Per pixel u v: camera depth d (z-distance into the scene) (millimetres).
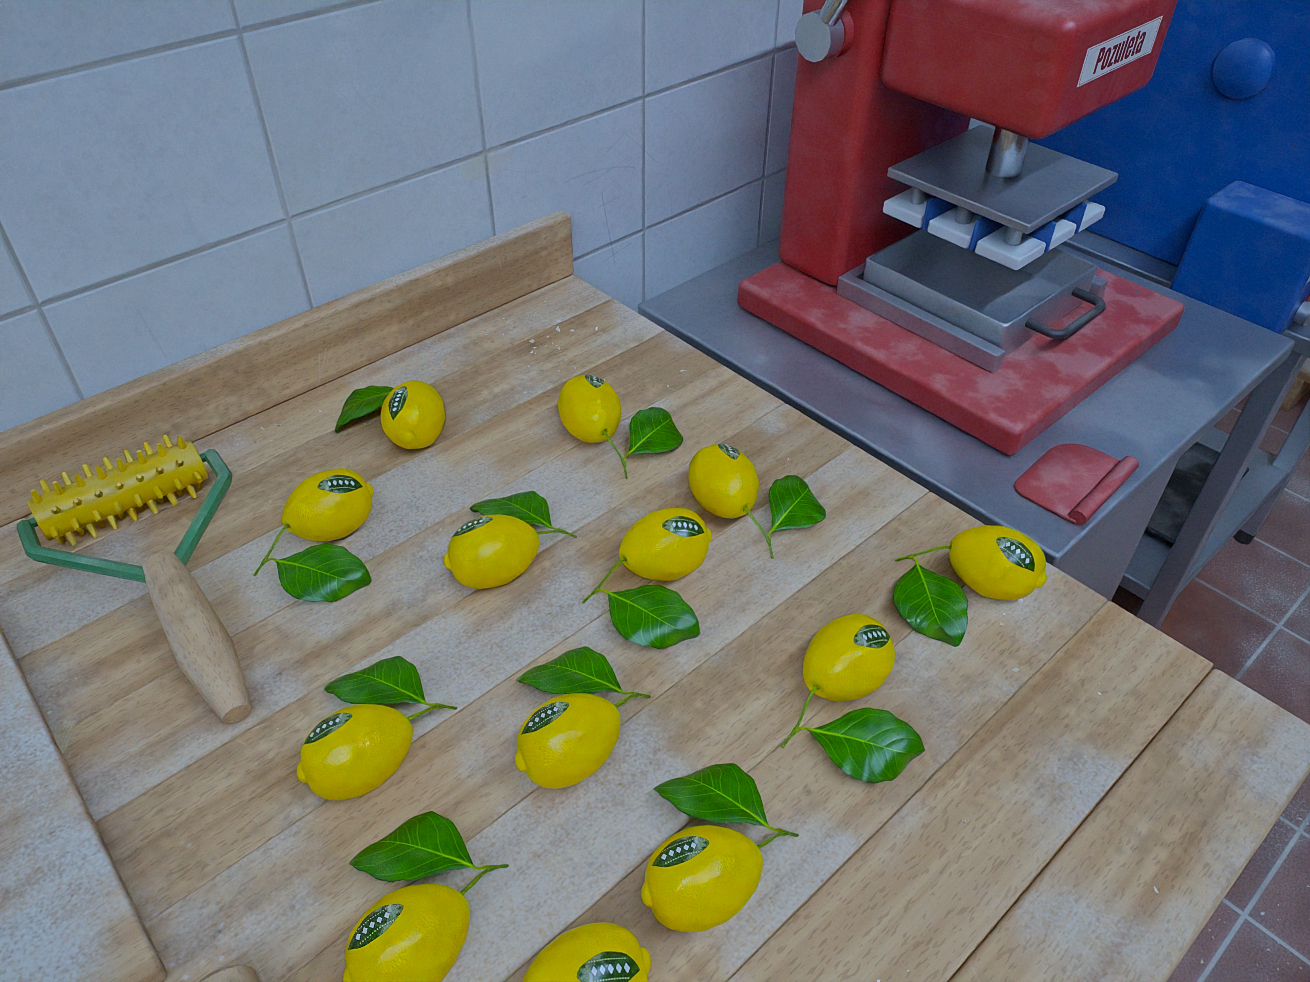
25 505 778
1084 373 1005
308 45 771
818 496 809
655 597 701
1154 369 1071
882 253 1096
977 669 682
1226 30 1246
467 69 876
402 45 823
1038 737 643
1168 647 698
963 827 596
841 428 997
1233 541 2045
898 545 769
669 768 624
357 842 586
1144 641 701
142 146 726
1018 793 613
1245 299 1290
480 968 534
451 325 980
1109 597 1410
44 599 722
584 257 1092
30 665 679
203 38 717
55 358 760
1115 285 1131
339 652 689
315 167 825
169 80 716
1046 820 600
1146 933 550
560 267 1042
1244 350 1099
